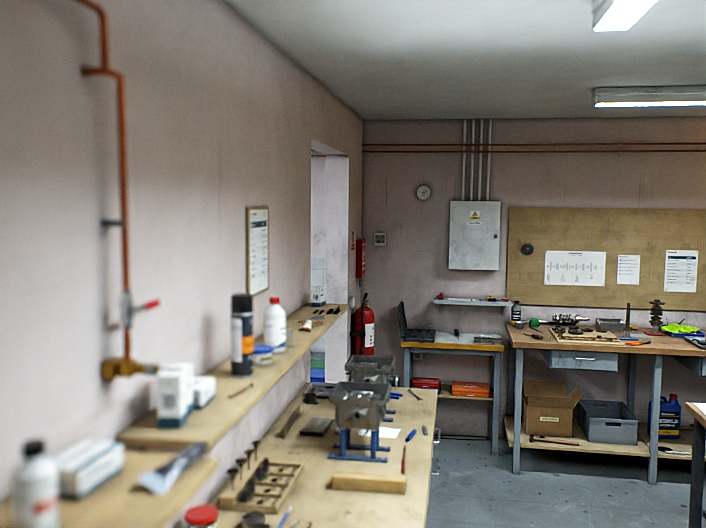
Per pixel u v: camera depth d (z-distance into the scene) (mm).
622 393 4776
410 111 4368
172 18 1623
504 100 3845
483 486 4110
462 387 4694
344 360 4409
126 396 1441
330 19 2140
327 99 3537
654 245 4630
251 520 1777
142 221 1491
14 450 1082
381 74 3074
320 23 2190
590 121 4629
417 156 4829
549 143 4684
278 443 2409
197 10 1774
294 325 2599
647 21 2140
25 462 940
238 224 2144
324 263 5523
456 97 3746
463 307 4886
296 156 2890
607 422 4710
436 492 4016
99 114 1305
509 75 3070
